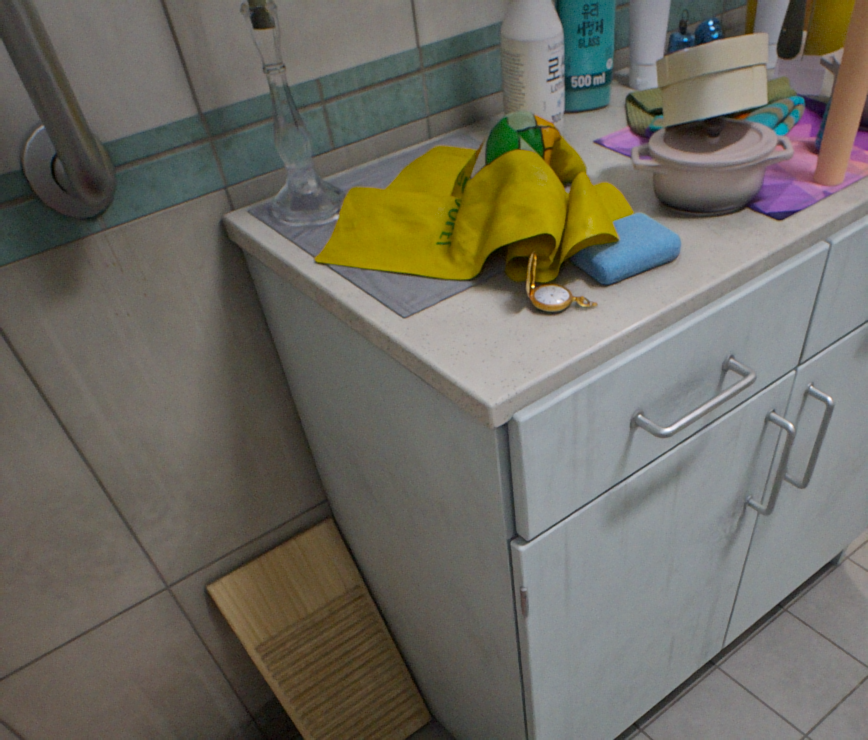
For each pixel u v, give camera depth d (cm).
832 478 113.8
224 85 69.6
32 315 70.2
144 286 75.1
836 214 73.4
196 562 98.7
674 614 104.0
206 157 72.0
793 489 105.9
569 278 67.3
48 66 55.4
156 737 112.4
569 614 83.4
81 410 78.1
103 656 97.7
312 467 102.1
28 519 81.0
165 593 98.4
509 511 68.1
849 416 103.6
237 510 98.2
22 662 90.5
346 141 79.7
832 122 72.5
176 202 72.5
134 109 66.2
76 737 102.6
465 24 80.9
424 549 88.3
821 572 151.1
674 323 66.2
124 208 70.0
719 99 65.9
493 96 87.9
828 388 93.5
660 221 73.1
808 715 132.0
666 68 67.3
